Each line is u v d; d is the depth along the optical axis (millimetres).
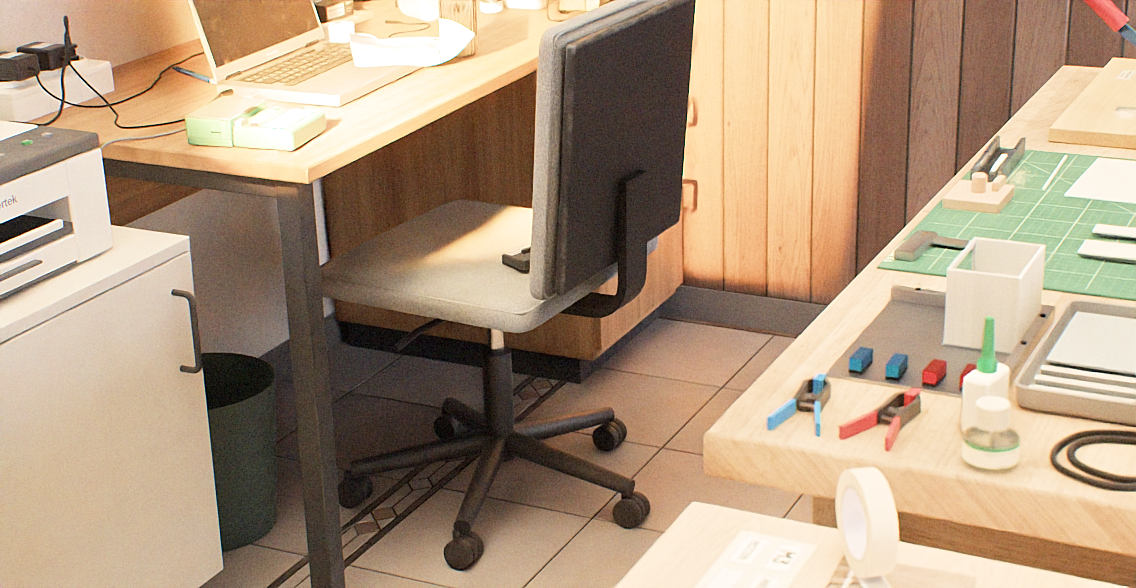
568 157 2746
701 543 1423
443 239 3160
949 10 3563
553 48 2684
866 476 1346
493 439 3208
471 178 3658
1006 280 1596
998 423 1403
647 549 3072
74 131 2608
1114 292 1751
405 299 2946
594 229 2870
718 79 3820
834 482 1456
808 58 3719
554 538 3117
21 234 2523
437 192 3705
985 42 3553
